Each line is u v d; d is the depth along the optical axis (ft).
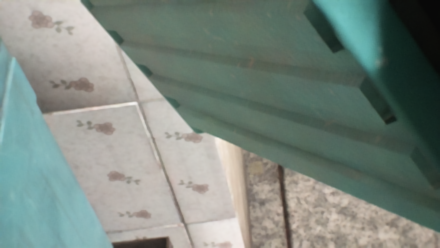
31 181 1.383
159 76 0.295
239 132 0.251
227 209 2.596
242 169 3.342
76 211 1.658
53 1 1.757
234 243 2.814
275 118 0.198
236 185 2.819
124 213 2.584
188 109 0.300
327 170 0.197
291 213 3.466
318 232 3.386
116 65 1.954
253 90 0.193
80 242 1.660
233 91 0.221
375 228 3.358
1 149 1.224
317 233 3.384
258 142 0.236
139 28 0.245
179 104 0.310
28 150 1.352
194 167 2.369
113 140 2.228
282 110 0.194
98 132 2.192
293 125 0.189
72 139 2.213
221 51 0.198
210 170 2.388
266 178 3.602
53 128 2.164
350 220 3.400
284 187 3.562
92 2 0.288
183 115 0.309
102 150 2.268
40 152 1.456
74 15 1.798
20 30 1.831
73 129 2.173
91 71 1.968
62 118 2.128
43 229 1.418
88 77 1.988
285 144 0.220
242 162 3.413
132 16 0.239
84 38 1.865
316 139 0.183
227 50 0.193
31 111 1.396
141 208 2.562
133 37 0.277
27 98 1.383
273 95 0.183
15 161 1.280
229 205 2.575
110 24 0.280
